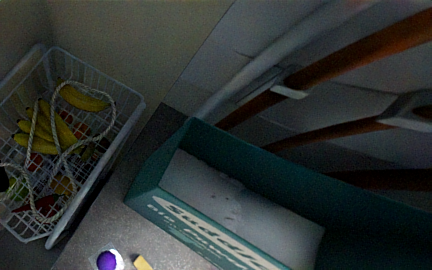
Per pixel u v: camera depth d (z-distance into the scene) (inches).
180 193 14.69
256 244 14.15
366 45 11.02
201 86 18.48
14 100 27.29
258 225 14.45
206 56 16.21
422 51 12.18
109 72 24.92
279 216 14.61
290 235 14.36
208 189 14.72
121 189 20.10
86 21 21.11
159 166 12.98
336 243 13.86
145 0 16.10
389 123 12.83
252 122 18.40
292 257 14.08
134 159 20.95
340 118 15.22
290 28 12.73
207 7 14.16
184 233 15.49
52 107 23.79
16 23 20.54
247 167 13.36
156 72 20.70
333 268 13.52
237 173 14.37
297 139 15.82
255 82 15.72
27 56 22.35
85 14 20.53
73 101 24.90
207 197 14.56
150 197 13.29
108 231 19.03
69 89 25.37
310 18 11.38
